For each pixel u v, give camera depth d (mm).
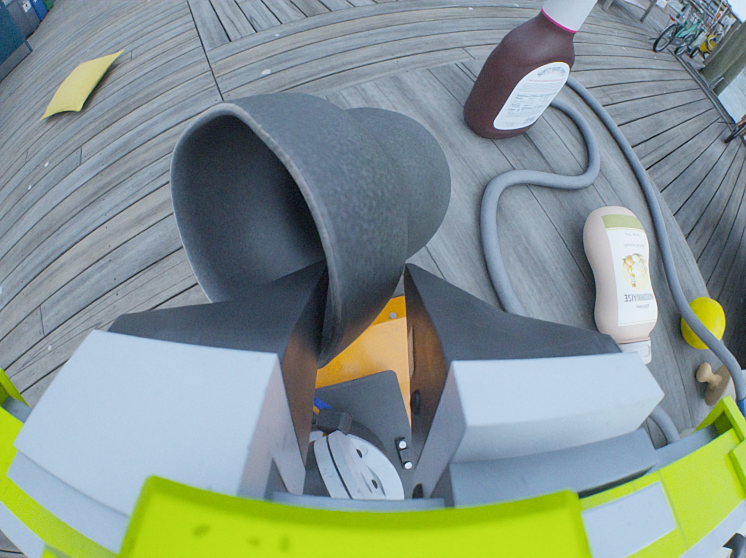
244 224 138
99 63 1097
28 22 1442
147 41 1288
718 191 1282
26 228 927
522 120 323
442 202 124
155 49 1253
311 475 108
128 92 1151
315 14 1338
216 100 1125
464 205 333
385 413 246
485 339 52
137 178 1010
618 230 269
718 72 1853
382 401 249
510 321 59
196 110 1108
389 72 1205
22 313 827
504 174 329
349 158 70
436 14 1401
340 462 111
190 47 1245
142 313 54
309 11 1348
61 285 878
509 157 357
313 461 114
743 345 970
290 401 51
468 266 314
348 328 80
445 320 59
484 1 1525
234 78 1166
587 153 374
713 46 2149
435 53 1271
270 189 136
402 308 920
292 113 69
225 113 68
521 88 264
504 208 335
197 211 118
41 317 837
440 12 1413
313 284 77
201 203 119
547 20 197
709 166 1344
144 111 1110
